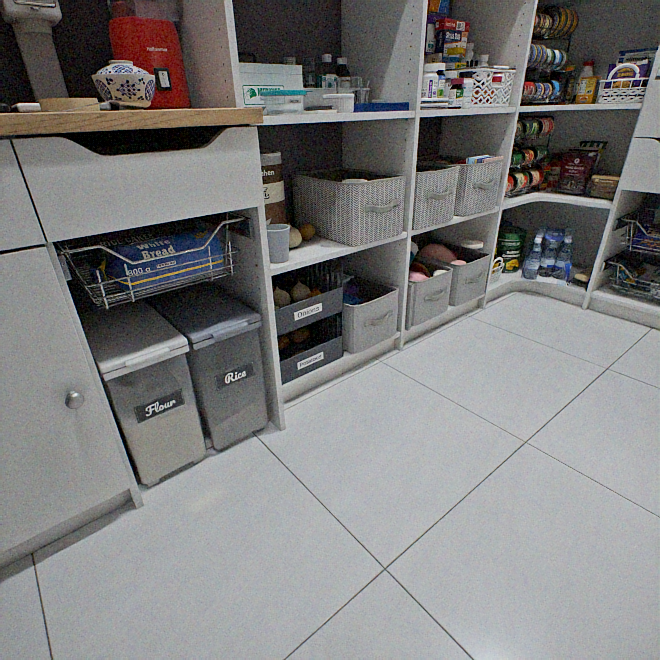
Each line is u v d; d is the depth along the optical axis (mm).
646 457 1171
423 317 1722
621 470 1132
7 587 894
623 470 1132
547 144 1997
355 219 1296
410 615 823
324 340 1576
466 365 1610
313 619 821
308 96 1263
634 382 1484
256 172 920
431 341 1782
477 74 1448
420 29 1199
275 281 1605
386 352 1711
